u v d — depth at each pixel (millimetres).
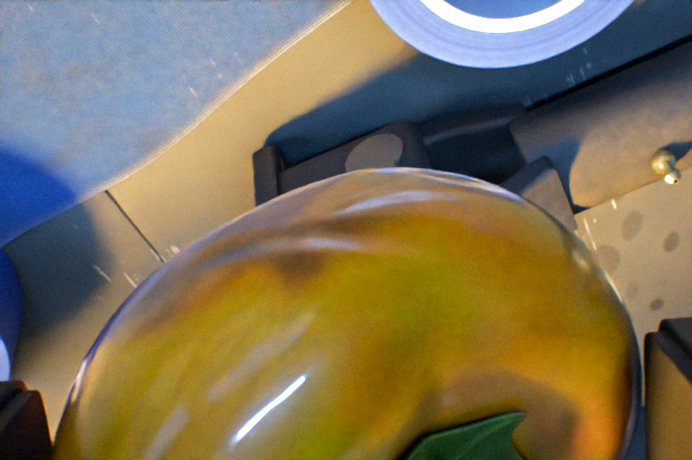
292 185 406
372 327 92
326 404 89
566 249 108
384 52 416
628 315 116
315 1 396
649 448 116
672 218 499
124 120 421
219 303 92
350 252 95
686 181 484
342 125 437
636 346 116
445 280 97
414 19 357
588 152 383
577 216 490
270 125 433
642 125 379
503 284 100
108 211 452
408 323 94
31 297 480
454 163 434
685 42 431
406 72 424
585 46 426
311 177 404
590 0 360
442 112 439
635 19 420
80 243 462
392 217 100
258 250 97
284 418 88
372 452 92
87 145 427
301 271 93
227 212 461
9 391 111
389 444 94
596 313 107
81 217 453
